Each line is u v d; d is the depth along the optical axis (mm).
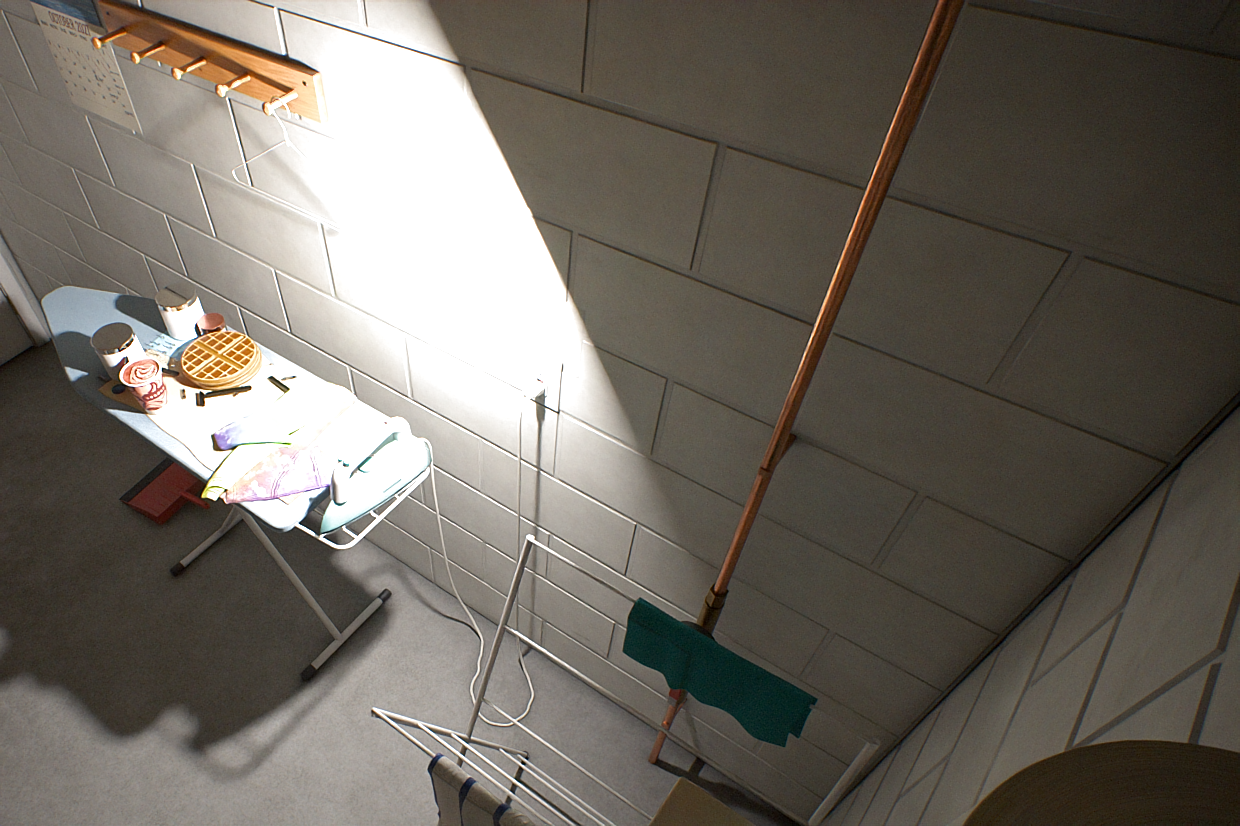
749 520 1318
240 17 1444
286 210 1744
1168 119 742
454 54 1205
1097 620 873
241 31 1466
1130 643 743
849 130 922
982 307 954
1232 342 821
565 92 1127
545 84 1139
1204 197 762
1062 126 795
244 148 1694
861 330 1072
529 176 1260
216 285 2185
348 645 2448
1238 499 703
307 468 1712
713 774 2152
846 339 1095
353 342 1922
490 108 1223
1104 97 761
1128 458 959
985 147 848
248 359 1885
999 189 865
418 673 2379
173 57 1619
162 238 2209
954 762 1096
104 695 2391
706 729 2046
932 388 1061
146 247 2311
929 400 1074
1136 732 624
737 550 1385
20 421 3123
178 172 1929
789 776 1940
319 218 1587
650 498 1587
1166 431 914
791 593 1502
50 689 2413
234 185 1811
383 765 2216
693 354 1281
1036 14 756
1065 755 156
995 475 1084
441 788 1165
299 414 1779
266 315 2114
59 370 3293
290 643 2463
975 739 1063
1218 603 621
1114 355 898
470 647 2422
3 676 2448
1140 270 833
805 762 1849
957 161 873
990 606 1229
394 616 2501
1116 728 663
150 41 1633
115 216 2309
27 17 1914
